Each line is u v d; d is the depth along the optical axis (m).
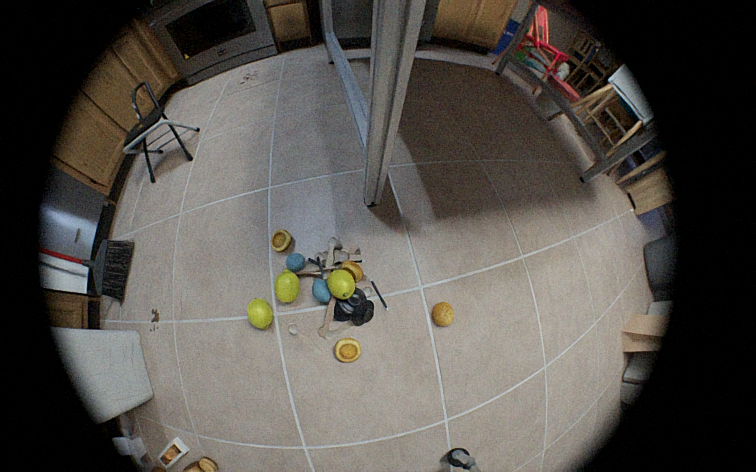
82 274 0.346
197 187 0.633
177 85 0.958
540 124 0.834
